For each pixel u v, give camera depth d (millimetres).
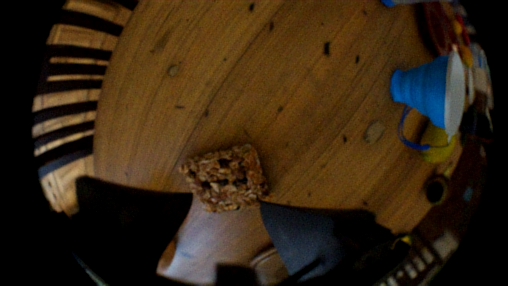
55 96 300
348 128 153
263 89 136
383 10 115
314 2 114
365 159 167
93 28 86
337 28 123
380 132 158
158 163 152
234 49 125
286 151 156
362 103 146
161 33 114
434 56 130
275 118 145
